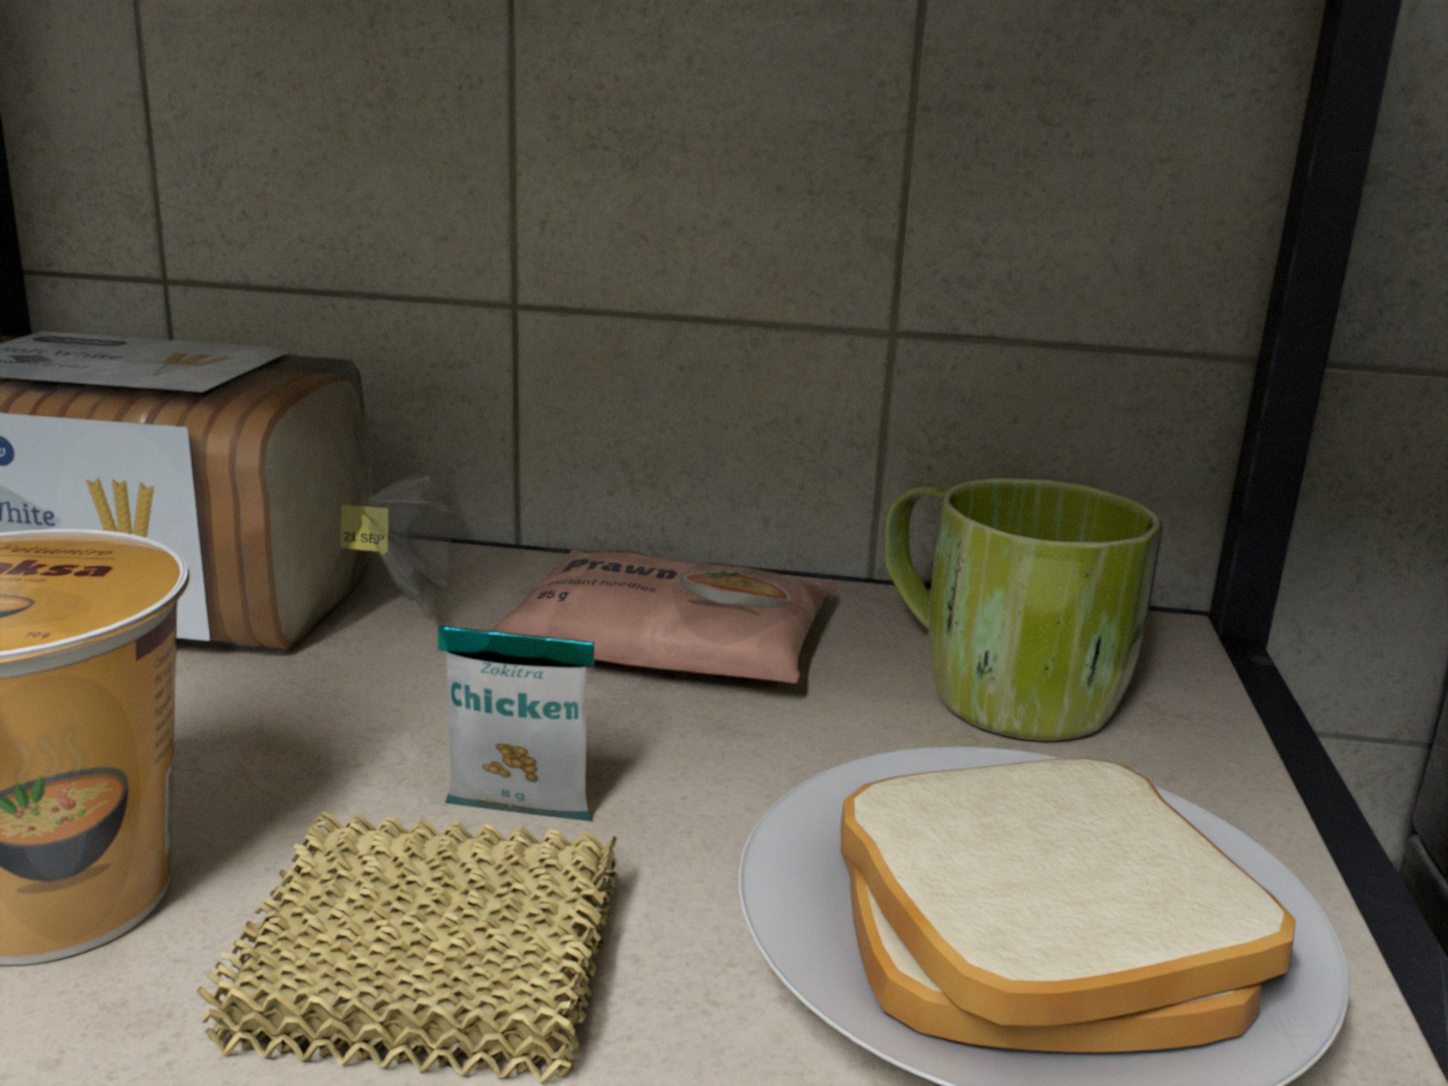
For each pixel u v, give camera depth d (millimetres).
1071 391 645
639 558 611
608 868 395
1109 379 640
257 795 460
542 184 651
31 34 666
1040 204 617
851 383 661
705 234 647
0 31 668
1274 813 478
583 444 695
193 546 535
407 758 489
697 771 489
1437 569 647
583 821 453
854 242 637
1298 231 570
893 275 640
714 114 627
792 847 416
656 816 458
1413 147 584
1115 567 488
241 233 685
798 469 681
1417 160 586
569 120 638
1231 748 524
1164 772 503
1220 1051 339
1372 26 538
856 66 609
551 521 714
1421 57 571
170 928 388
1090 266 624
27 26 664
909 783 419
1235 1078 325
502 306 678
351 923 358
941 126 612
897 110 613
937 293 639
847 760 502
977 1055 336
